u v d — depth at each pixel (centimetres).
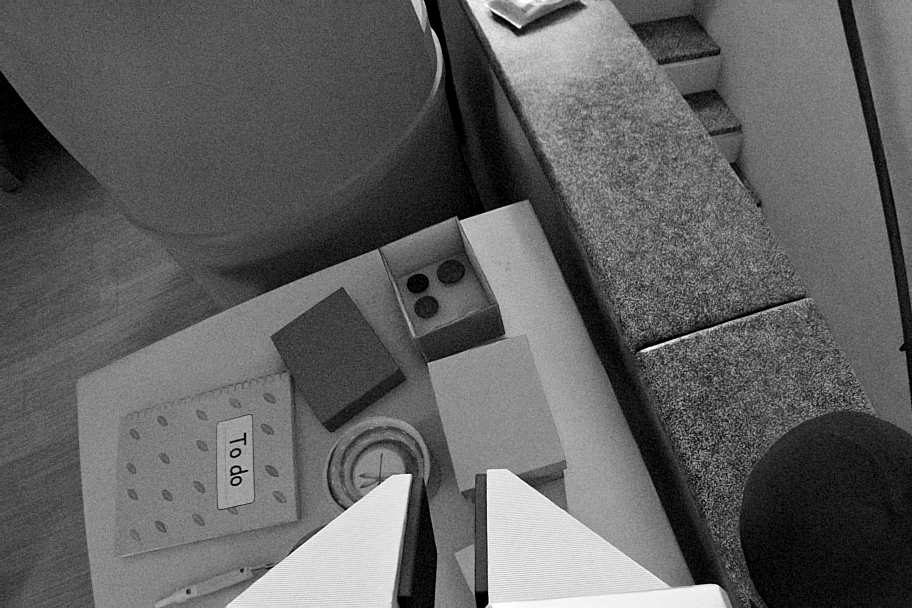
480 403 46.5
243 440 50.3
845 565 34.1
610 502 49.9
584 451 51.2
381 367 50.8
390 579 7.6
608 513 49.7
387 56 51.5
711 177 52.4
